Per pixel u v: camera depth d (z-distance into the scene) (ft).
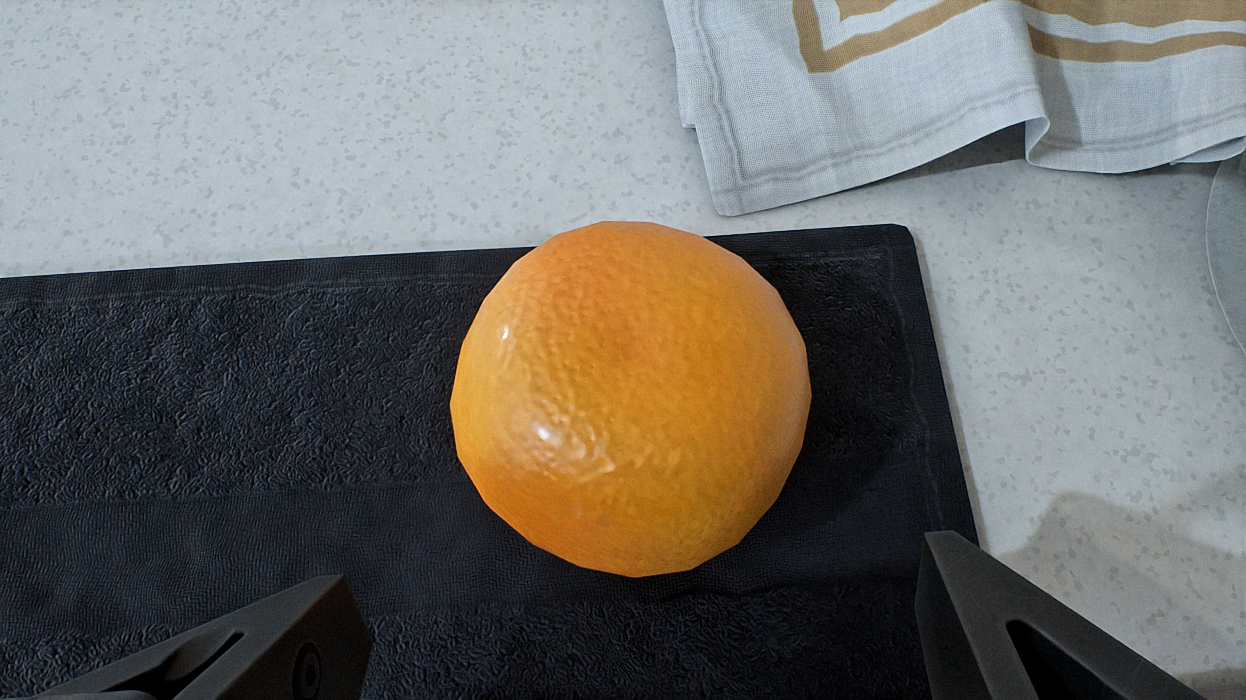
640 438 0.424
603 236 0.473
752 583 0.545
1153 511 0.574
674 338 0.443
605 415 0.429
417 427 0.586
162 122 0.701
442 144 0.691
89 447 0.583
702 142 0.663
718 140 0.664
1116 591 0.555
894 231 0.641
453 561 0.552
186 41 0.733
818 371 0.599
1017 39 0.605
